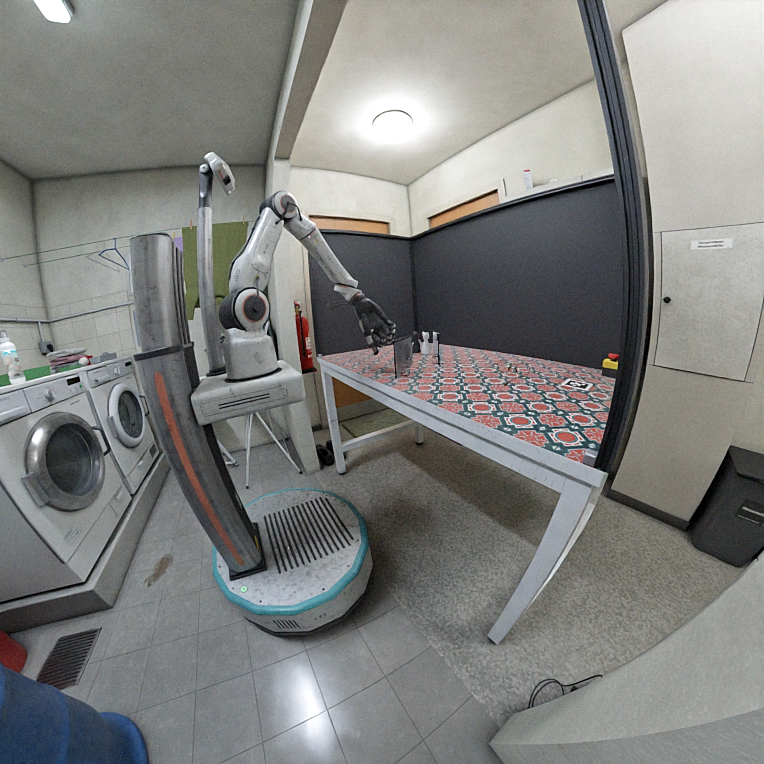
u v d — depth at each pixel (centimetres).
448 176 168.5
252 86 67.3
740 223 31.5
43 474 37.9
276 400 56.6
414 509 120.7
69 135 45.7
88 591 38.9
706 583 36.0
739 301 38.0
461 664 43.8
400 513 118.6
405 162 168.4
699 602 32.6
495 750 20.8
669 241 54.4
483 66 64.3
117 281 107.7
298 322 166.3
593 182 53.0
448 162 162.4
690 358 57.5
